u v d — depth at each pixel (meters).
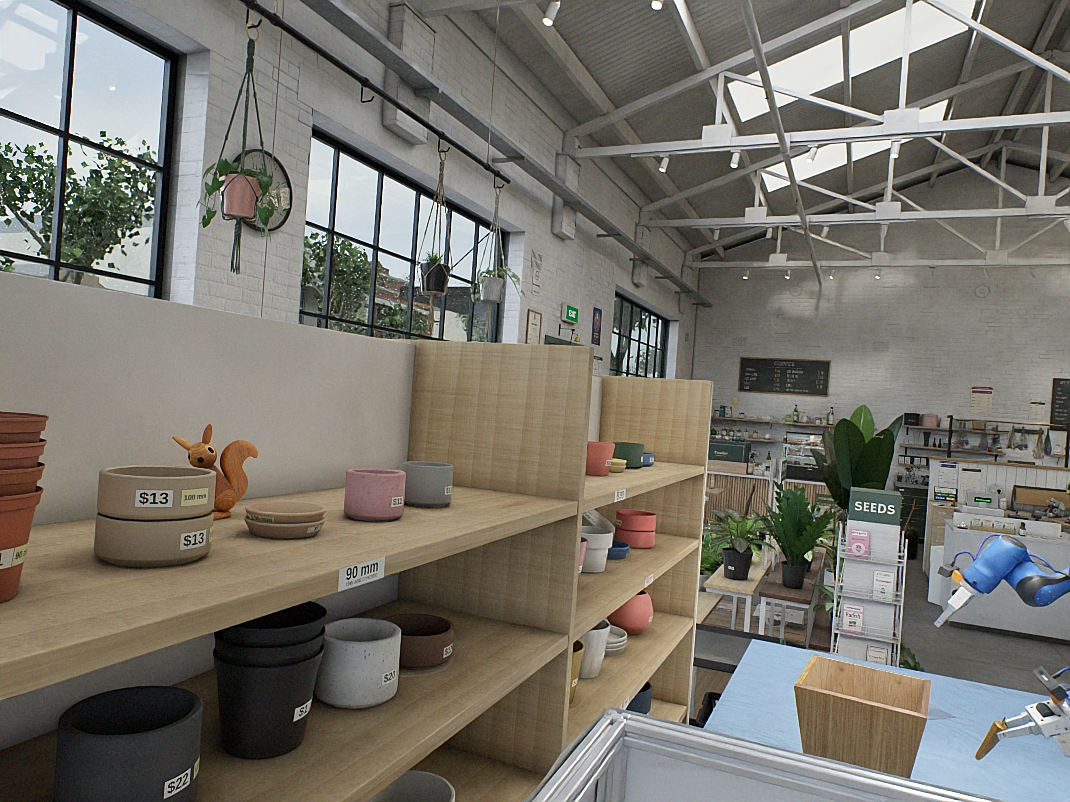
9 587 0.542
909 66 8.054
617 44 6.361
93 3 3.034
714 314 13.327
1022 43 8.117
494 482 1.391
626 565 1.932
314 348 1.201
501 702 1.373
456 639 1.252
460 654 1.181
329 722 0.910
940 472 9.049
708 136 6.678
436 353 1.450
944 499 8.782
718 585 3.932
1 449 0.519
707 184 9.442
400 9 4.556
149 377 0.926
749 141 6.536
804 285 12.725
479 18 5.565
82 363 0.845
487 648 1.218
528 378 1.369
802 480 10.566
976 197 11.719
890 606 3.156
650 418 2.487
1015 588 2.183
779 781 0.858
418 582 1.452
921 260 10.907
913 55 7.796
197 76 3.419
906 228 12.110
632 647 2.073
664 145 6.845
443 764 1.343
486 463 1.399
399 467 1.448
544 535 1.347
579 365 1.329
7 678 0.435
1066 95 9.150
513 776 1.319
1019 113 10.054
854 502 3.227
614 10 5.880
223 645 0.802
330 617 1.284
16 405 0.782
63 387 0.827
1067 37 7.745
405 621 1.204
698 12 6.175
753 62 7.180
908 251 12.089
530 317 6.799
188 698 0.735
